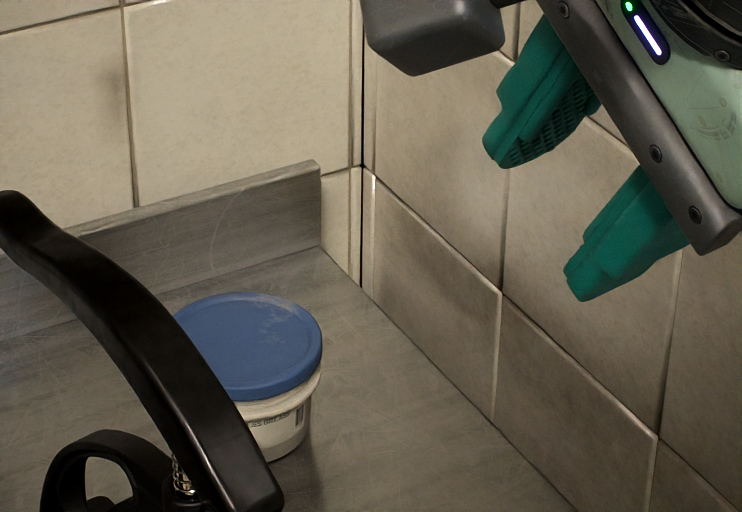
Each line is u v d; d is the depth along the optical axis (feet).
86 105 3.433
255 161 3.709
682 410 3.010
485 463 3.174
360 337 3.484
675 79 1.339
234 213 3.592
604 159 3.013
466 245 3.538
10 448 3.195
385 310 3.960
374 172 3.844
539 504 3.085
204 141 3.617
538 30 1.541
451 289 3.649
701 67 1.306
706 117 1.323
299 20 3.587
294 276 3.657
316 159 3.790
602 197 3.051
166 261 3.565
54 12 3.297
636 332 3.071
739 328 2.803
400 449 3.204
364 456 3.187
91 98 3.431
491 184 3.382
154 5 3.398
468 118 3.392
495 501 3.090
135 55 3.432
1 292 3.400
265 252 3.685
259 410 3.076
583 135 3.051
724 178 1.332
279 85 3.643
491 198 3.397
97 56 3.391
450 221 3.570
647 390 3.090
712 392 2.917
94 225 3.447
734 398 2.866
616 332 3.129
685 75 1.326
